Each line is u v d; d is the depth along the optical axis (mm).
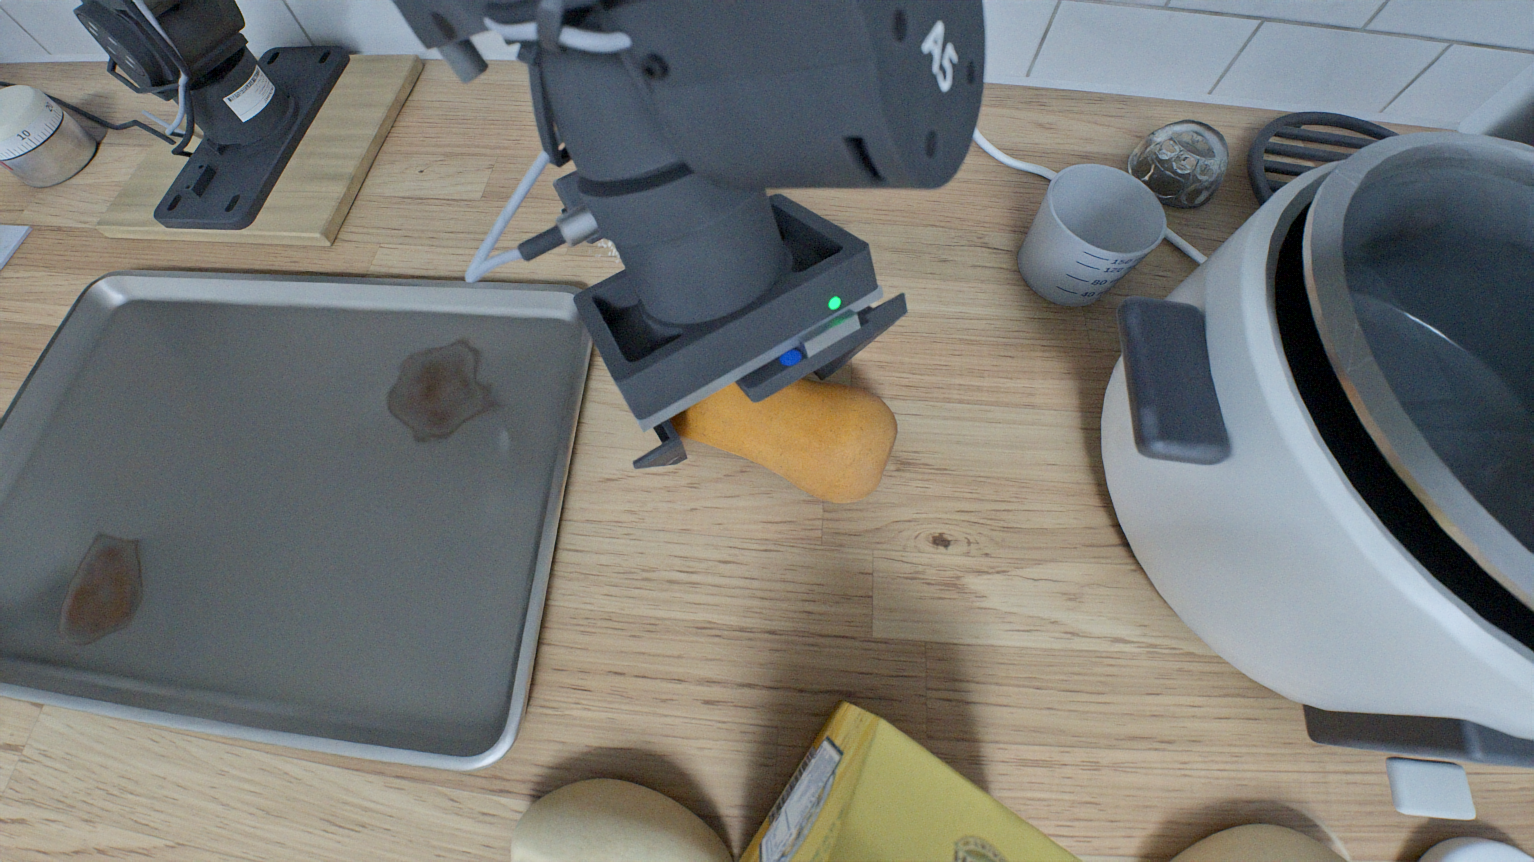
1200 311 247
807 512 318
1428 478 159
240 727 252
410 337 370
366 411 346
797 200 421
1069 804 251
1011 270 391
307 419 344
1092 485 322
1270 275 220
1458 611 160
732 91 131
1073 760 259
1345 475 189
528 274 393
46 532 310
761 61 122
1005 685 276
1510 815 239
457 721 269
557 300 369
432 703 273
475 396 350
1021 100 470
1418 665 175
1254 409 204
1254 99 466
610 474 329
